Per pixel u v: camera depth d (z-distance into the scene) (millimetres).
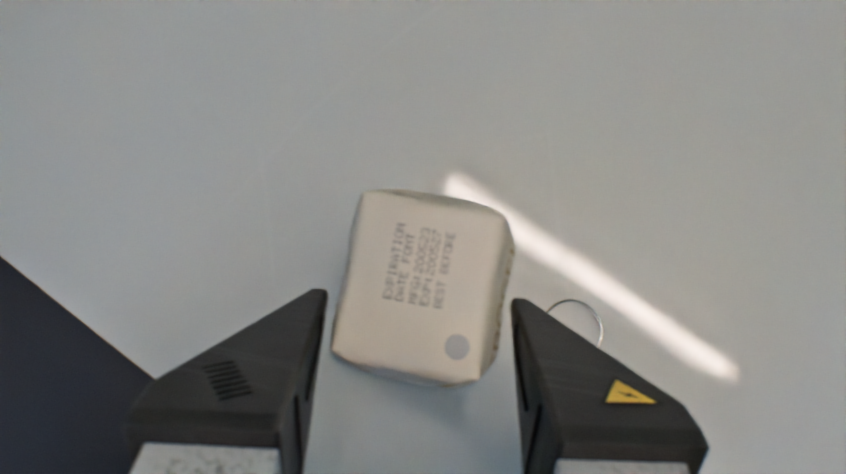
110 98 260
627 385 124
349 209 248
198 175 253
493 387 236
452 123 250
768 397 230
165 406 109
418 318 139
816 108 243
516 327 157
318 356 151
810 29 247
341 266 245
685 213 241
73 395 247
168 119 257
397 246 141
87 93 261
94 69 262
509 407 235
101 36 264
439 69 253
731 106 245
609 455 108
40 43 265
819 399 229
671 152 244
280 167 252
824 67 245
